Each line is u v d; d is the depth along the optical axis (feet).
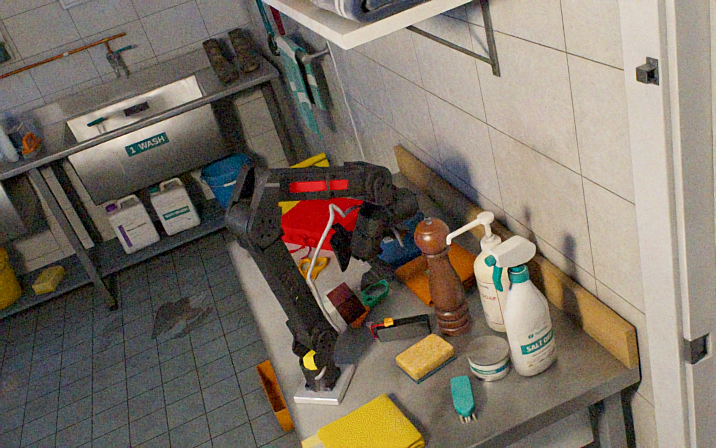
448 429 3.768
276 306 5.217
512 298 3.709
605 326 3.841
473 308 4.564
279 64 11.315
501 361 3.924
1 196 10.476
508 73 3.856
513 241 3.588
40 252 12.748
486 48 3.988
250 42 12.387
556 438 4.158
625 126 3.036
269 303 5.277
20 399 10.276
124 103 11.949
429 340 4.263
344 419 3.927
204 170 12.183
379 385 4.195
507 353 3.947
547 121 3.660
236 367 9.483
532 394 3.816
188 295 11.455
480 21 3.925
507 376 3.976
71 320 11.826
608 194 3.391
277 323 5.027
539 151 3.882
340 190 3.914
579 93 3.270
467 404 3.752
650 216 3.053
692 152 2.778
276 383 8.955
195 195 13.257
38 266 12.841
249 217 3.556
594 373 3.826
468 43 4.187
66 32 11.428
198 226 12.071
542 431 4.093
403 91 5.737
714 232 3.002
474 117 4.550
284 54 8.396
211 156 11.289
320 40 7.844
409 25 3.681
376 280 4.350
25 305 11.323
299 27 8.642
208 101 10.759
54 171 11.979
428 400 3.984
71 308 12.181
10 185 10.776
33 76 11.533
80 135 11.921
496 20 3.744
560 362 3.959
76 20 11.404
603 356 3.912
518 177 4.282
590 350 3.976
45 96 11.714
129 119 12.071
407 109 5.830
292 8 4.164
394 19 3.378
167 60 12.107
